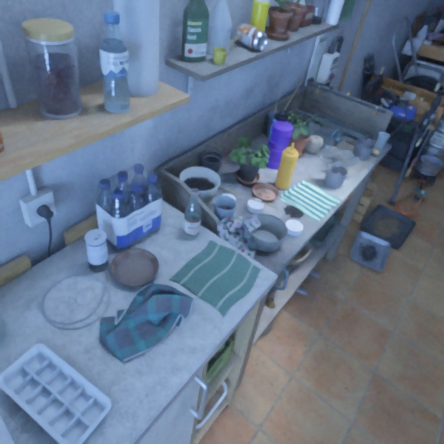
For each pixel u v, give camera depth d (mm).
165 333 1035
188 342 1029
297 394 1908
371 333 2227
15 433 832
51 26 818
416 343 2214
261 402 1858
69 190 1190
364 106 2076
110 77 898
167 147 1491
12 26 849
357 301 2391
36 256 1207
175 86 1366
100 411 876
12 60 879
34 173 1061
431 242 2898
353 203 2318
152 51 984
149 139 1383
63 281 1131
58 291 1104
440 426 1892
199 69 1207
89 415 867
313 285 2445
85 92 1019
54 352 969
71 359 960
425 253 2799
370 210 3112
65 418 858
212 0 1315
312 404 1880
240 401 1850
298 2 1689
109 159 1268
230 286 1183
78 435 836
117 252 1238
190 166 1614
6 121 866
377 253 2732
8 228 1077
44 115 905
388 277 2576
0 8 820
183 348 1014
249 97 1829
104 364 960
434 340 2245
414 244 2859
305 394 1913
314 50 2151
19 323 1018
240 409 1822
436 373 2090
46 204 1100
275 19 1491
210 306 1122
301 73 2189
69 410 868
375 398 1942
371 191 3318
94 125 898
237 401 1848
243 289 1179
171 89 1098
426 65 3583
